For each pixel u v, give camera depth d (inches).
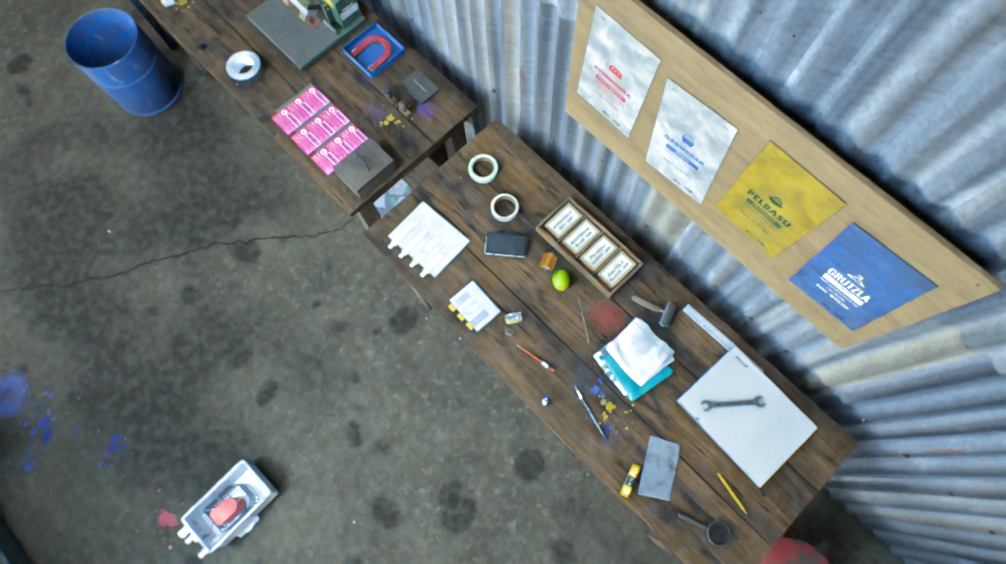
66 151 124.07
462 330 77.79
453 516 103.01
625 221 86.77
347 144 87.19
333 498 104.05
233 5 94.81
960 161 40.29
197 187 121.41
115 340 112.49
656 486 71.93
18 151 124.18
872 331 55.98
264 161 122.95
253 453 106.35
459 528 102.45
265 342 112.09
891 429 72.06
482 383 109.49
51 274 116.38
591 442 73.59
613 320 77.96
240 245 117.71
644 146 63.05
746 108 47.64
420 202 83.70
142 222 119.32
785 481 72.06
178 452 106.54
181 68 129.59
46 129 125.60
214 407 108.74
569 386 75.58
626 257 79.37
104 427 107.92
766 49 46.12
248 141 124.31
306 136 87.63
